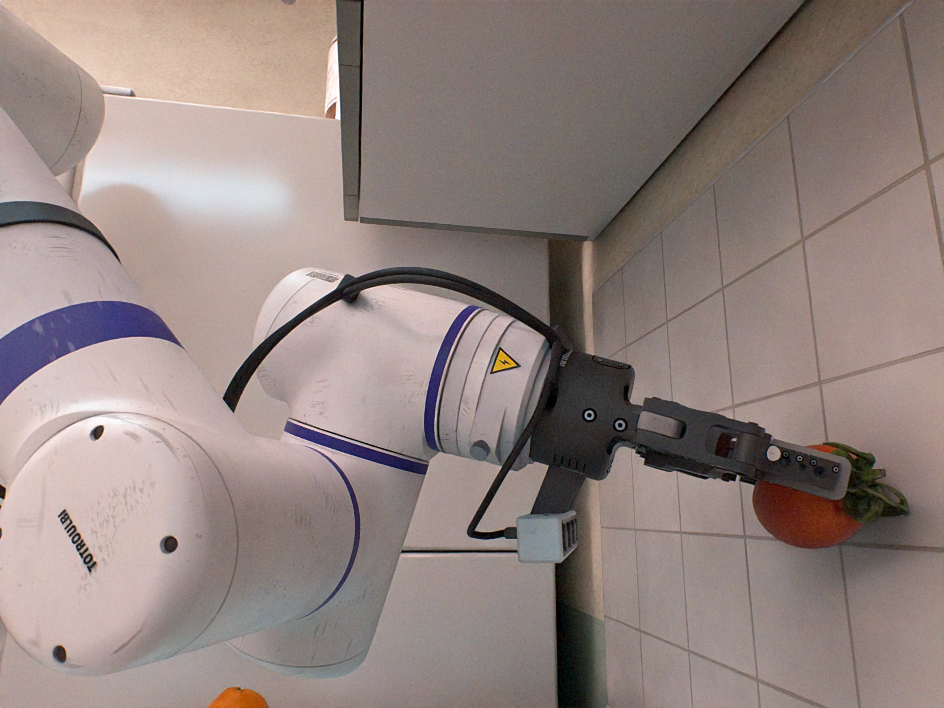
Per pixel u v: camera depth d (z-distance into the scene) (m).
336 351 0.402
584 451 0.372
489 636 0.773
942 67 0.338
